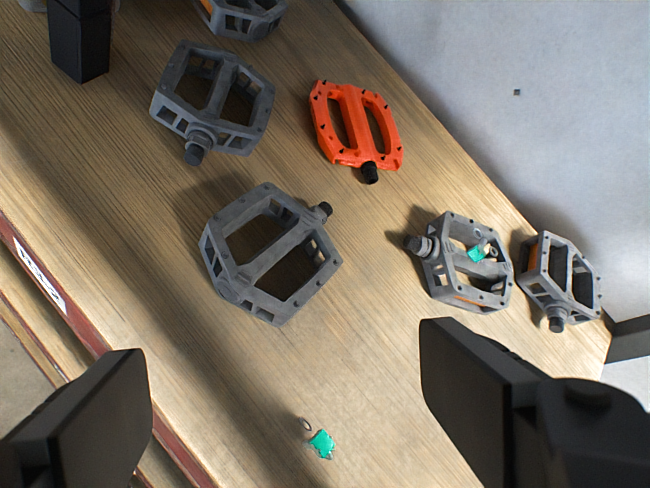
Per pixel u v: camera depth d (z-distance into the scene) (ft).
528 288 1.506
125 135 1.072
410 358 1.167
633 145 1.478
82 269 0.884
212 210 1.090
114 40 1.190
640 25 1.314
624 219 1.611
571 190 1.682
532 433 0.191
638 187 1.530
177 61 1.117
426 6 1.694
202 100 1.240
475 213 1.608
